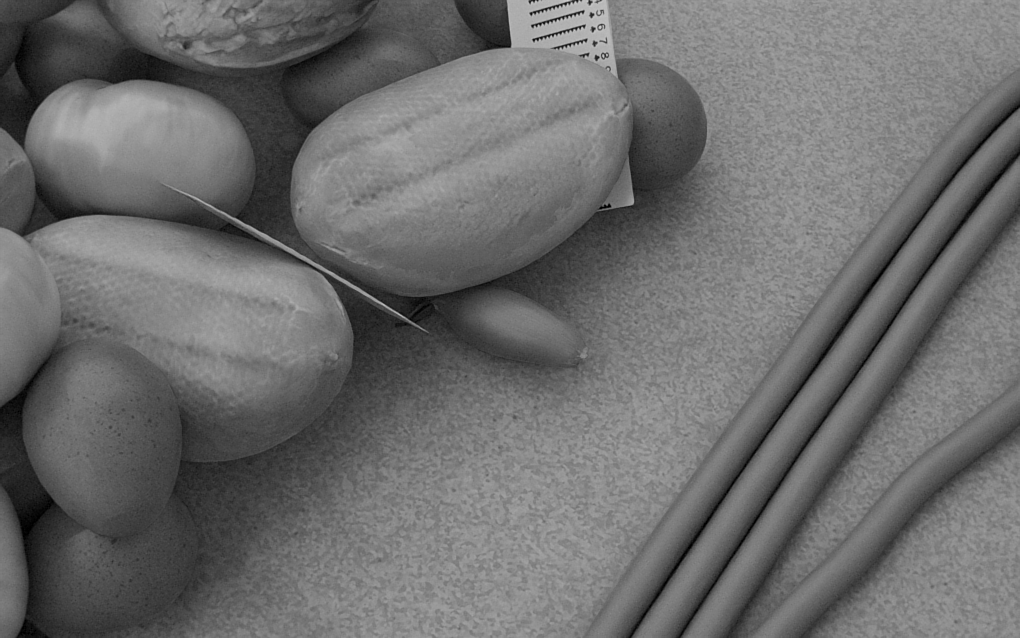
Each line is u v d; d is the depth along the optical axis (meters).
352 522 0.631
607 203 0.692
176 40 0.649
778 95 0.766
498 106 0.641
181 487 0.636
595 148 0.646
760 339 0.686
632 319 0.690
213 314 0.589
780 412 0.654
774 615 0.599
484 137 0.635
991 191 0.723
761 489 0.628
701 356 0.680
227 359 0.583
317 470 0.643
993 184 0.740
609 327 0.687
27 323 0.530
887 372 0.661
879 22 0.798
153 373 0.555
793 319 0.692
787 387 0.656
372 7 0.691
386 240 0.622
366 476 0.642
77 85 0.642
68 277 0.598
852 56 0.783
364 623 0.606
